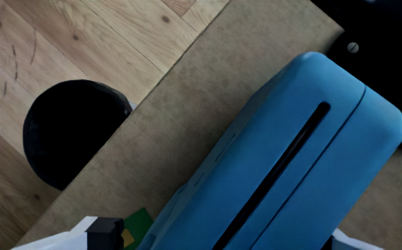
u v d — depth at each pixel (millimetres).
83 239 98
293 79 84
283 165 96
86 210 217
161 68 982
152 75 983
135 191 215
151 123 215
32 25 1006
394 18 99
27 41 1007
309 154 84
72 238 94
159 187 214
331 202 83
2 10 1012
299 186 84
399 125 83
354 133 83
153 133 215
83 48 996
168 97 214
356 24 114
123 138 216
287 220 84
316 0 120
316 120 95
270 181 96
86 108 817
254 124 86
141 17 986
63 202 218
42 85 1003
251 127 86
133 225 214
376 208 206
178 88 214
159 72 982
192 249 85
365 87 87
